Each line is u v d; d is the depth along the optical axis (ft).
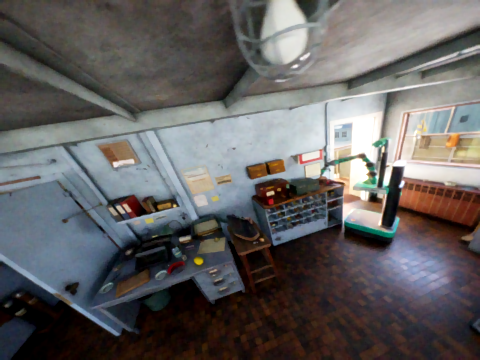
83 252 4.791
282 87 3.141
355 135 8.903
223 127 5.708
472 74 4.737
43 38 0.934
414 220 7.306
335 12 1.192
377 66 2.914
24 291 5.239
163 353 4.234
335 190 7.352
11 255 3.233
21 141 2.636
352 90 3.889
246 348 4.024
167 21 0.980
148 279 4.295
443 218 6.892
